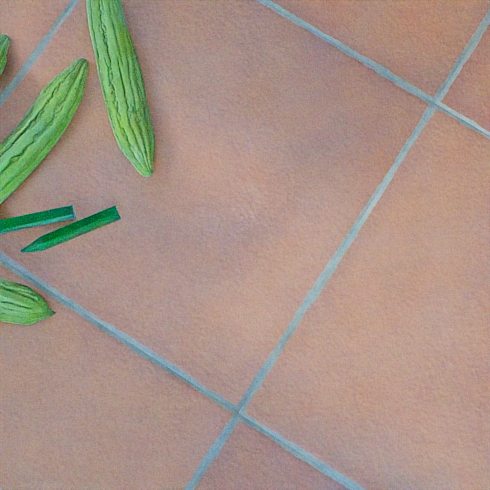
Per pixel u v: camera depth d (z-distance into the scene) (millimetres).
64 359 734
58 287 746
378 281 753
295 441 725
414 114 783
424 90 787
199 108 779
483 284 754
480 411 733
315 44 794
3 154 731
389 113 782
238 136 775
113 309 743
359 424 729
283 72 788
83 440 722
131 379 732
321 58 791
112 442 722
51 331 739
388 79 788
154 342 739
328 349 740
